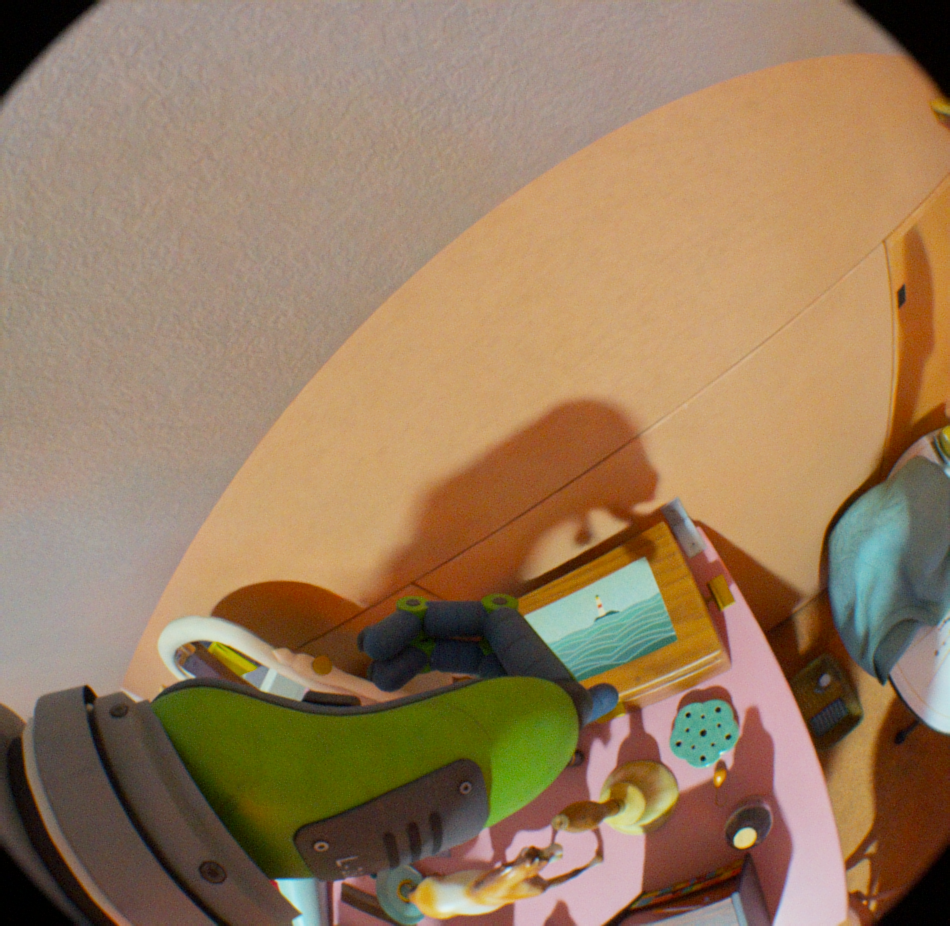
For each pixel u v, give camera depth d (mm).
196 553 373
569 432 319
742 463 364
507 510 369
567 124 154
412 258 213
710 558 356
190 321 146
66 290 74
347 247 174
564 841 249
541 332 263
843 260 211
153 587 381
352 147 117
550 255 228
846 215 179
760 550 489
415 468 328
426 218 186
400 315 246
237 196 106
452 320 252
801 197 180
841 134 120
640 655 266
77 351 100
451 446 317
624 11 71
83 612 276
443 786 55
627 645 279
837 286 230
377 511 354
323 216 146
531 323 258
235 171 95
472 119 130
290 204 128
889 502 329
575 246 224
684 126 161
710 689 272
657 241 221
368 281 210
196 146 73
